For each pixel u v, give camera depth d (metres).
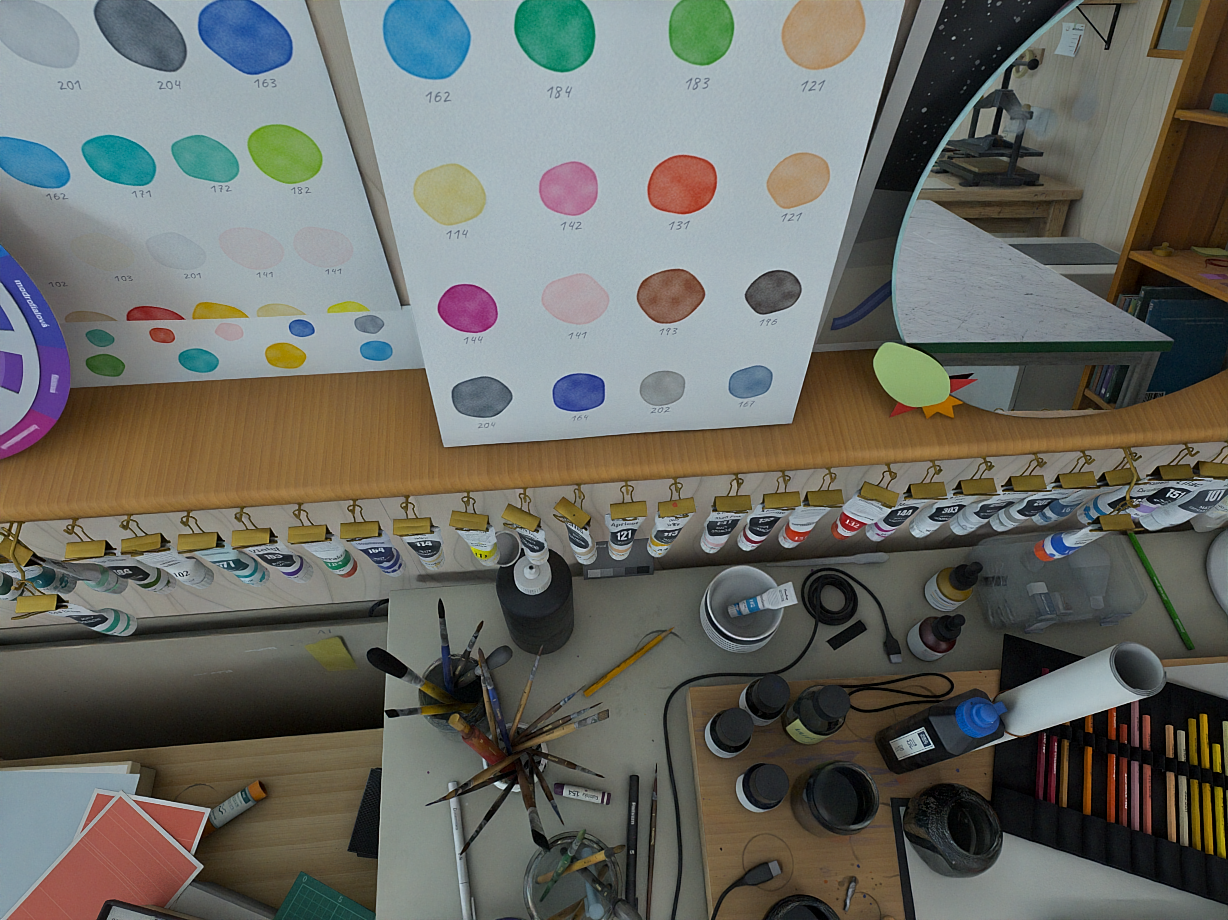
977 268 0.453
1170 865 0.779
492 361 0.467
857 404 0.548
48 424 0.489
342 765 1.062
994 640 0.936
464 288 0.426
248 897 0.983
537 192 0.387
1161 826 0.805
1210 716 0.857
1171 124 0.398
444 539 0.874
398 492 0.515
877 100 0.366
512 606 0.781
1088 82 0.380
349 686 1.207
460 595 0.943
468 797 0.841
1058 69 0.375
